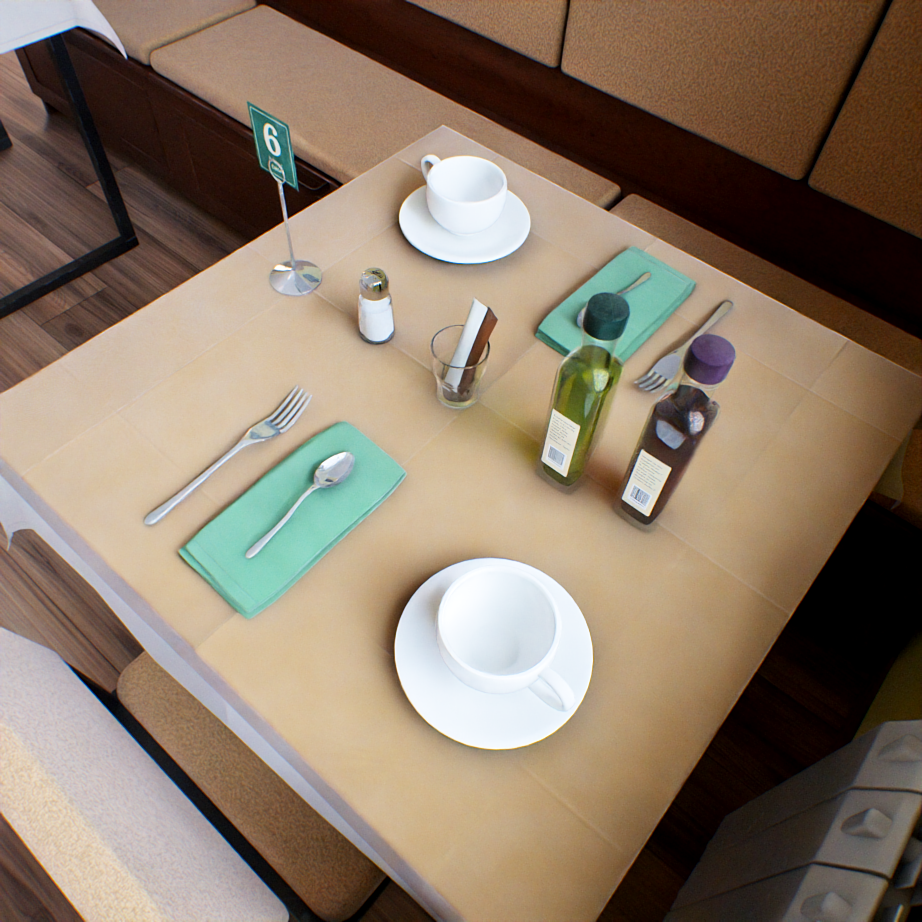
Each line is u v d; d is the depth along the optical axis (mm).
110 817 496
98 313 1871
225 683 610
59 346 1803
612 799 567
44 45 2032
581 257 919
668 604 660
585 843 549
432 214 890
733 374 819
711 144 1413
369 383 789
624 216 1437
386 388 786
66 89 1657
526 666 598
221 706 741
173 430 744
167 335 816
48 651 732
